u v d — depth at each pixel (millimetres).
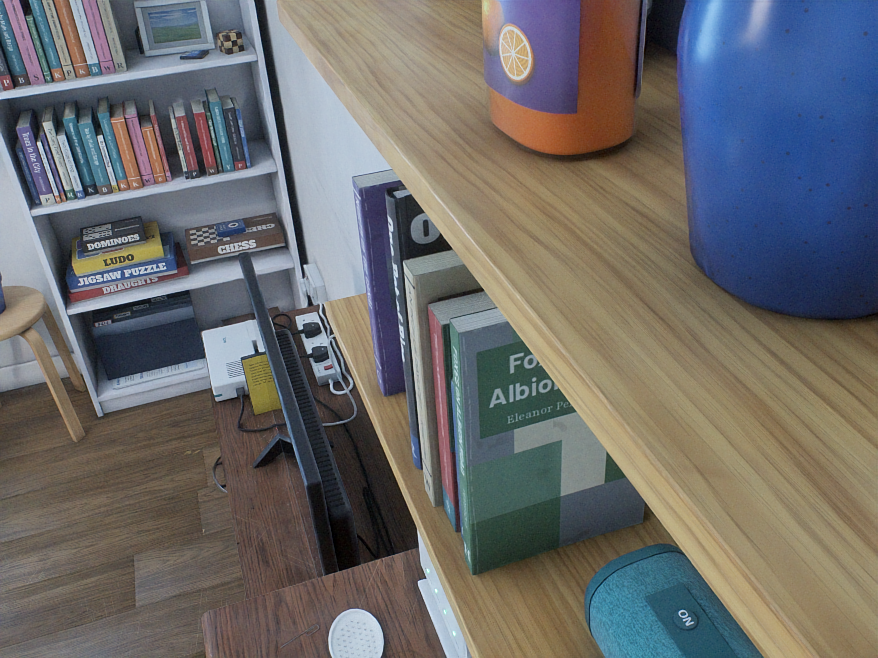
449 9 645
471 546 554
